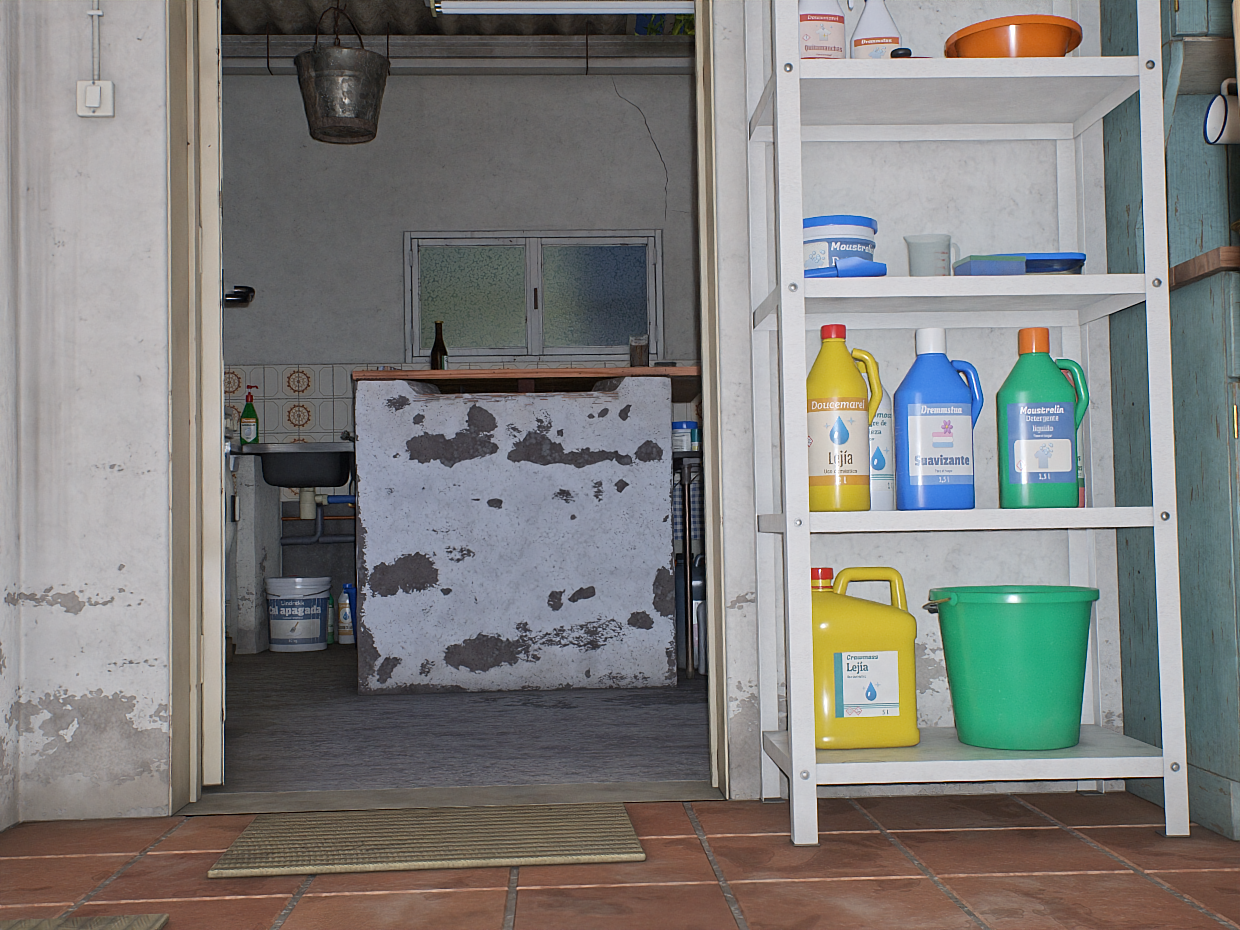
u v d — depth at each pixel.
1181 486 2.295
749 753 2.530
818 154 2.586
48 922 1.769
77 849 2.228
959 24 2.610
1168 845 2.122
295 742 3.309
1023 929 1.696
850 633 2.298
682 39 6.463
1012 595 2.230
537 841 2.160
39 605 2.486
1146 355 2.421
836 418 2.238
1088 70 2.230
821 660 2.297
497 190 6.507
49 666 2.481
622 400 4.326
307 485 5.946
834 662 2.295
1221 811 2.179
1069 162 2.595
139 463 2.506
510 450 4.305
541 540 4.295
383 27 6.421
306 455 5.883
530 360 6.469
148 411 2.512
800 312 2.187
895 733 2.299
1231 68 2.467
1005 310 2.563
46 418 2.503
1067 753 2.224
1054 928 1.699
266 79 6.482
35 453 2.499
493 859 2.050
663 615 4.301
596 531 4.304
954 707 2.350
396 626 4.263
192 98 2.657
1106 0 2.577
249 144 6.465
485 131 6.518
